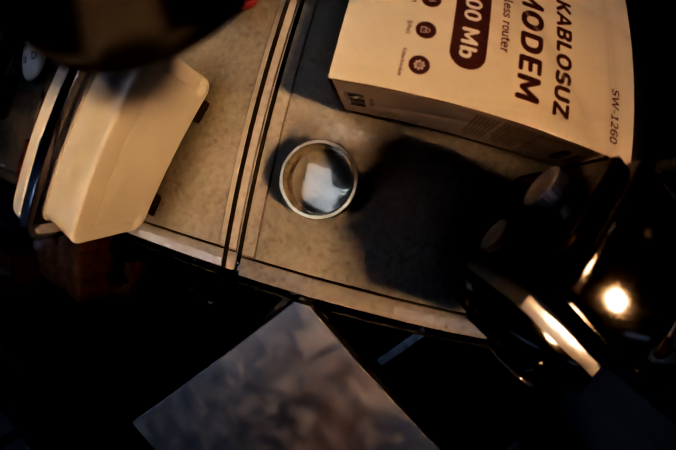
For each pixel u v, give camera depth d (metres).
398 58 0.163
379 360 1.094
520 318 0.110
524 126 0.155
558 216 0.116
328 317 0.325
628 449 0.525
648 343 0.079
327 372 0.307
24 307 1.053
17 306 1.023
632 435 0.530
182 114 0.229
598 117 0.142
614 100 0.139
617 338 0.082
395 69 0.164
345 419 0.306
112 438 1.197
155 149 0.221
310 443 0.315
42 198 0.166
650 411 0.487
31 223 0.143
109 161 0.176
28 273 1.272
